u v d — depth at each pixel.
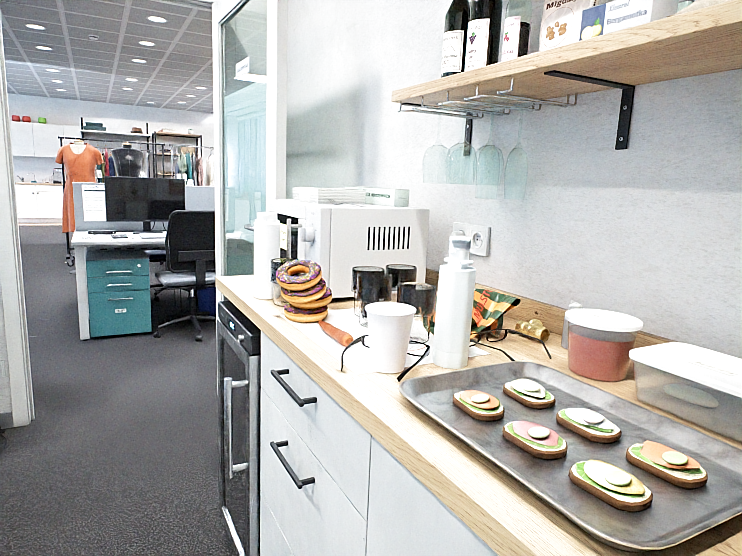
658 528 0.500
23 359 2.452
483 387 0.833
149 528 1.810
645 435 0.691
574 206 1.134
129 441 2.389
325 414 0.948
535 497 0.549
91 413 2.650
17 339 2.414
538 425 0.663
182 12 5.238
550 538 0.485
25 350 2.486
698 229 0.903
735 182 0.848
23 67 8.443
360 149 2.024
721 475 0.600
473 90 1.111
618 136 1.024
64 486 2.030
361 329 1.144
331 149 2.269
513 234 1.305
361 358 0.956
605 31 0.839
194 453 2.309
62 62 7.921
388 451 0.742
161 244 4.041
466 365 0.940
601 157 1.068
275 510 1.269
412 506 0.690
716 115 0.868
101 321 3.794
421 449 0.638
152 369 3.278
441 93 1.163
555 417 0.734
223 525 1.841
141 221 4.241
